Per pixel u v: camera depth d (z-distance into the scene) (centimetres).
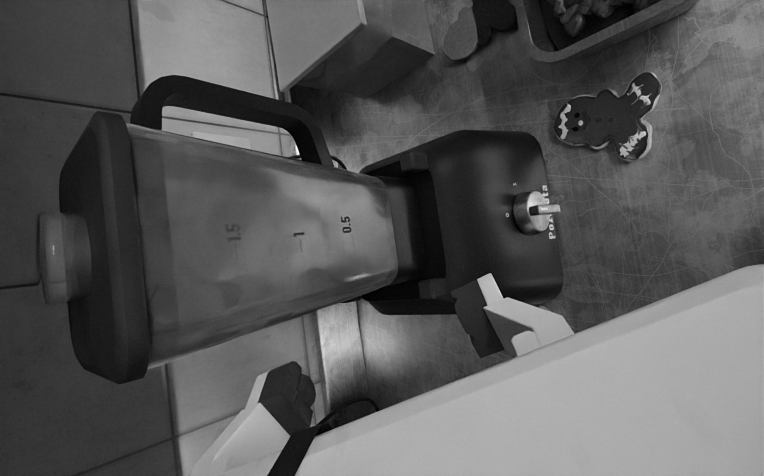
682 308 7.6
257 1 66.7
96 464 43.3
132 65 51.7
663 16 35.9
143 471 46.1
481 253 36.8
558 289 43.2
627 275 41.0
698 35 36.2
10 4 43.9
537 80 46.3
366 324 68.3
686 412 6.2
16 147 42.5
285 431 13.9
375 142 64.8
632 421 6.4
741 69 34.3
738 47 34.4
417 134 58.8
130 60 51.6
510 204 39.1
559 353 8.1
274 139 65.0
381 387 66.5
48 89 45.2
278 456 9.4
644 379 6.9
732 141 34.9
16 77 43.4
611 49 41.0
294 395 13.8
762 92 33.5
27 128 43.4
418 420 8.4
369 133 65.7
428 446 7.8
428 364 59.4
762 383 6.0
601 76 41.7
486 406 7.9
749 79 34.0
